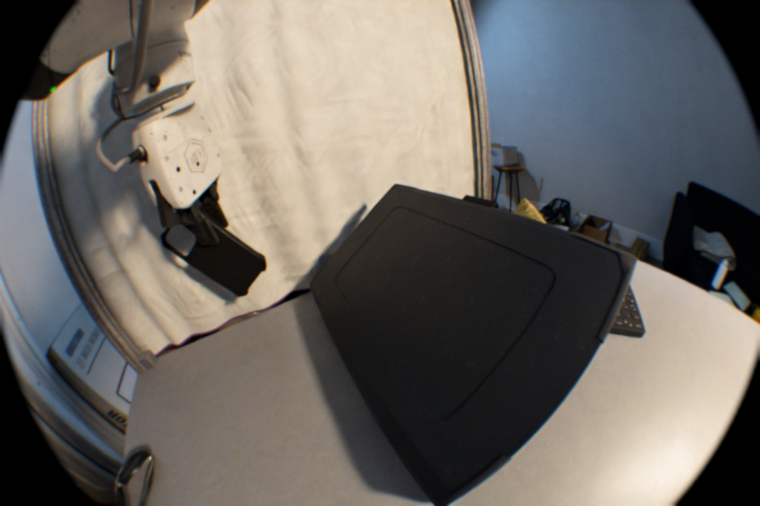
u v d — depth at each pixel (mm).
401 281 232
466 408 121
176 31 82
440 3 355
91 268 164
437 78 430
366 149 404
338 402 215
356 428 184
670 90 469
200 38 178
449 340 162
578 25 867
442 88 456
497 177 2514
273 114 298
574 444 107
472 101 516
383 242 293
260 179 322
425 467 106
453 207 247
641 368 129
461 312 170
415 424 132
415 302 205
